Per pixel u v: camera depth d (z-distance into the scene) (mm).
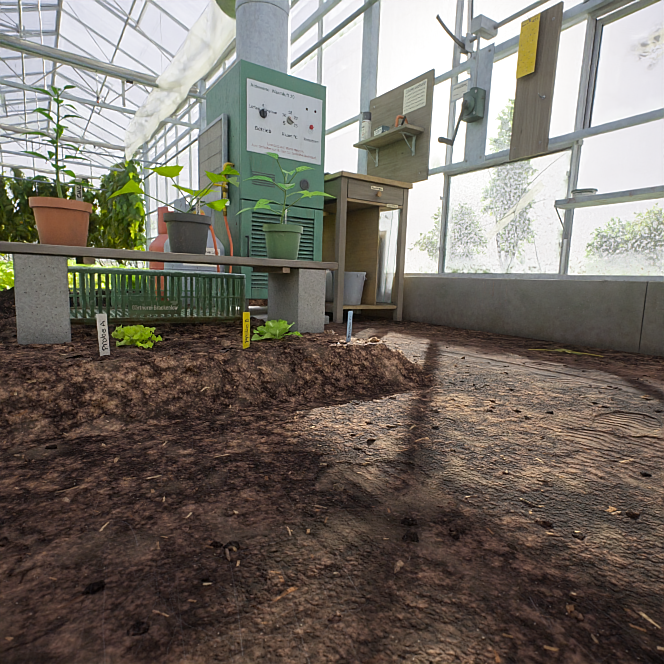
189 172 7310
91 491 561
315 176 2579
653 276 1903
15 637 347
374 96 3335
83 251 1072
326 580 414
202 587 401
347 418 881
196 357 957
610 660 341
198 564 432
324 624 363
